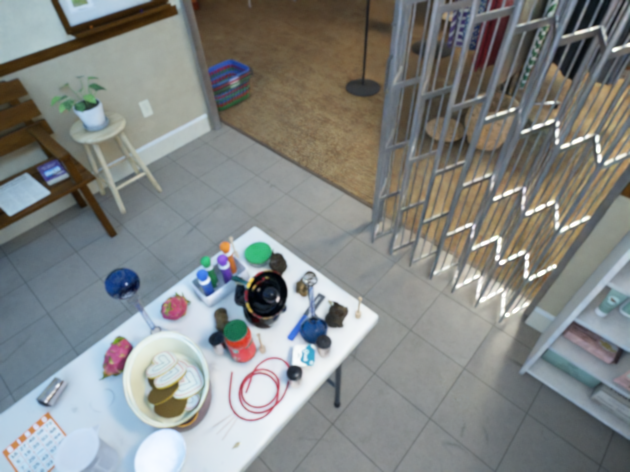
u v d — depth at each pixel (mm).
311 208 2629
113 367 1107
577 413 1737
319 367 1145
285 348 1186
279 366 1150
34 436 1040
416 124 1658
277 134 3204
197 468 982
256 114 3410
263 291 1067
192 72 2895
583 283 1678
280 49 4252
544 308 1905
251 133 3223
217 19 4860
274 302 1134
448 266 2195
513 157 2930
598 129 1350
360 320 1242
